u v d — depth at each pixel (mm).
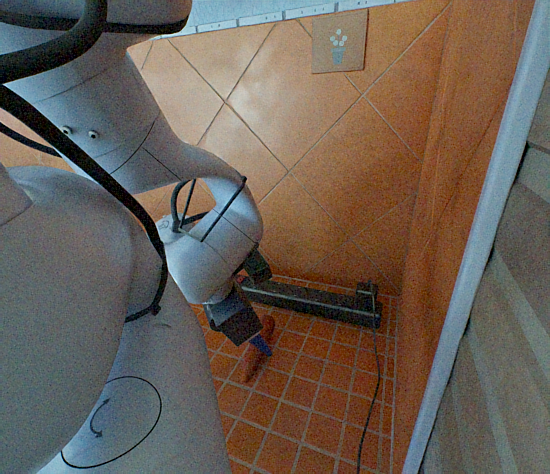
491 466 131
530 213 128
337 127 597
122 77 191
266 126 651
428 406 233
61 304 92
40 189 121
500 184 152
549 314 103
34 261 87
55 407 89
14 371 79
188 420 145
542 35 123
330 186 655
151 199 880
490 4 212
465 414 176
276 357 560
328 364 540
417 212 533
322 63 553
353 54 529
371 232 665
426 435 247
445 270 235
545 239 113
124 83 192
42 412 86
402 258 664
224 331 439
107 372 110
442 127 367
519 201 140
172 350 182
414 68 508
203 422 151
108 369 111
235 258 343
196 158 260
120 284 128
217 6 592
